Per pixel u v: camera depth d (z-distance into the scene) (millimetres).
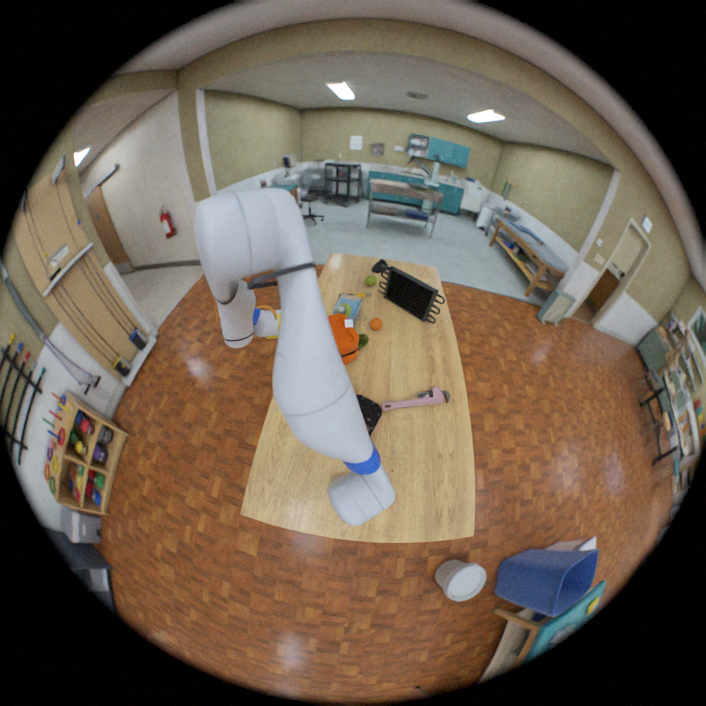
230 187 2396
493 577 643
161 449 1087
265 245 167
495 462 1222
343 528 466
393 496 286
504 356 1861
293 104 2691
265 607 525
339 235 3275
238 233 143
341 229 3454
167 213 1900
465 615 460
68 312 603
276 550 830
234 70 609
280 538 887
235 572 665
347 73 1251
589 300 2929
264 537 874
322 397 203
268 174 3275
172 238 2255
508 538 829
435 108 2376
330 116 3445
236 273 170
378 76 1305
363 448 243
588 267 1698
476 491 1100
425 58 585
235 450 1210
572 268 1896
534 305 2521
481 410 1497
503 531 875
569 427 1336
